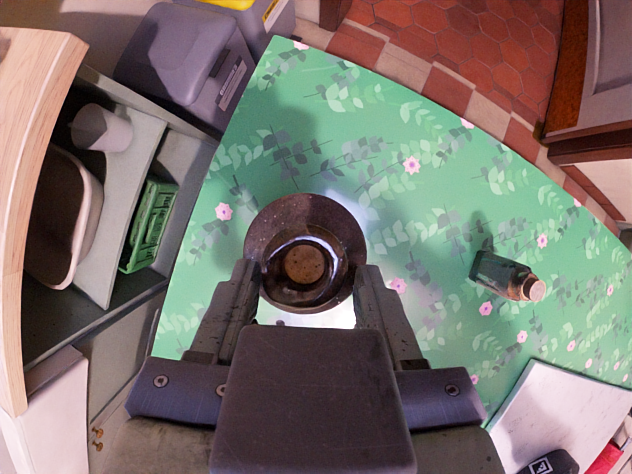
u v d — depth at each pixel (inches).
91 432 23.03
